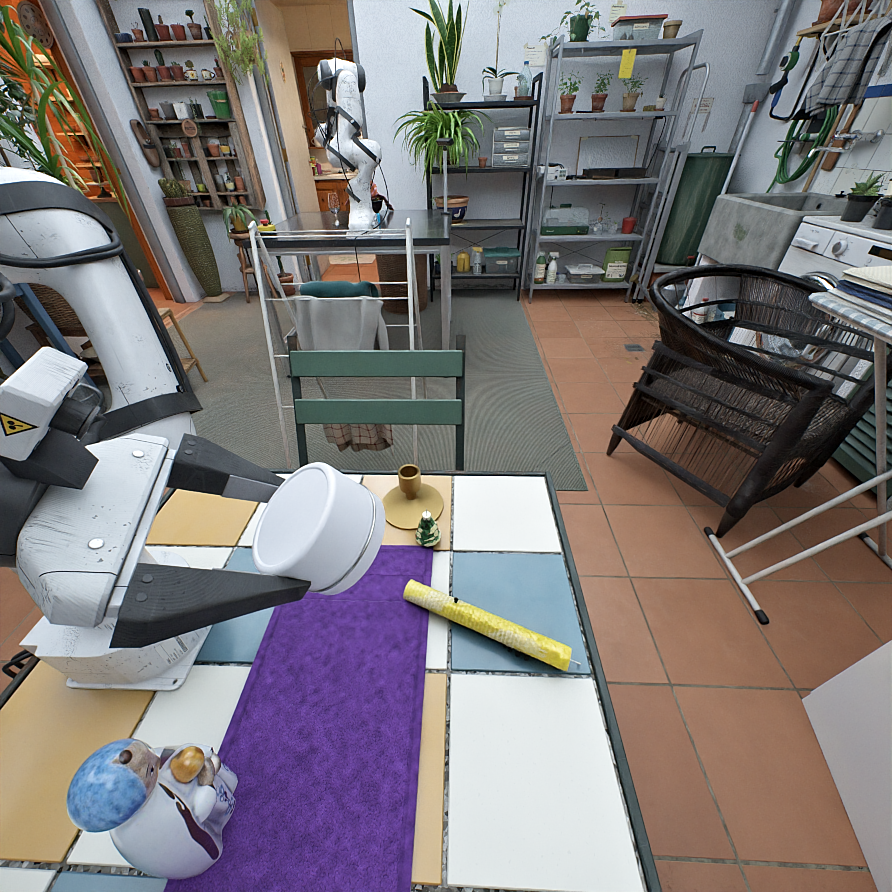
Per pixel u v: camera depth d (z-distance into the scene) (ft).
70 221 0.984
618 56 8.975
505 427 6.499
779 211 6.365
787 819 2.764
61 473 0.584
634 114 8.541
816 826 2.733
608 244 11.441
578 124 9.760
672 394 4.884
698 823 2.757
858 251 5.130
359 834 1.068
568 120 9.719
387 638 1.484
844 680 2.946
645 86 9.274
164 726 1.288
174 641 1.375
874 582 4.179
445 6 8.590
